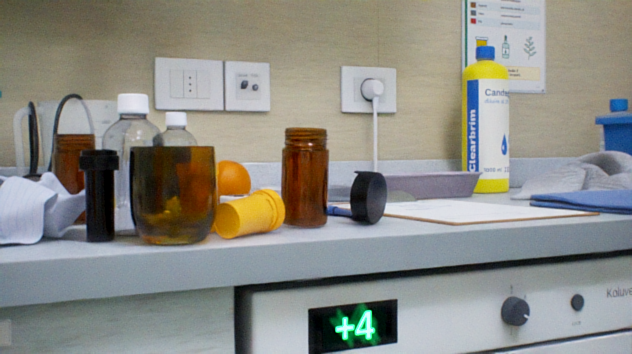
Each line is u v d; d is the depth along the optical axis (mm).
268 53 1295
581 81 1613
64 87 1150
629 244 833
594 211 944
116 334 614
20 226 665
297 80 1320
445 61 1457
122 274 589
